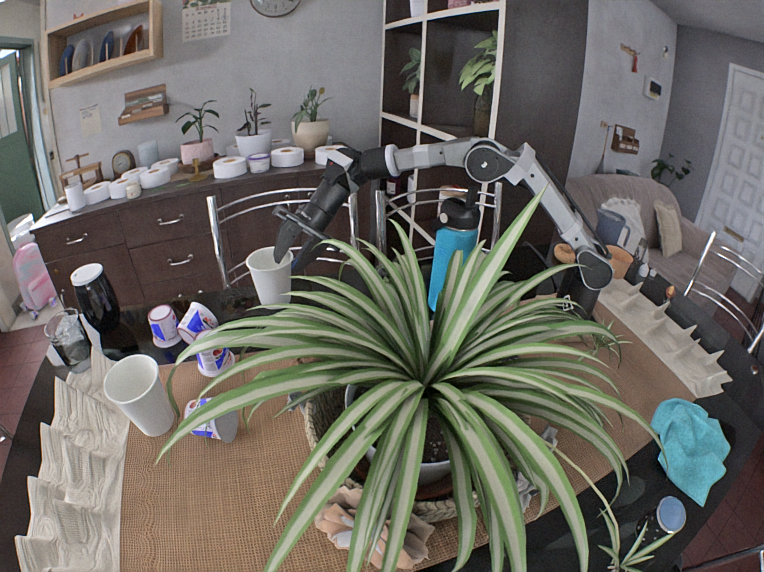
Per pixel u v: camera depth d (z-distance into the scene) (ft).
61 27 2.460
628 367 1.786
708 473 1.026
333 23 4.665
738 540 1.936
